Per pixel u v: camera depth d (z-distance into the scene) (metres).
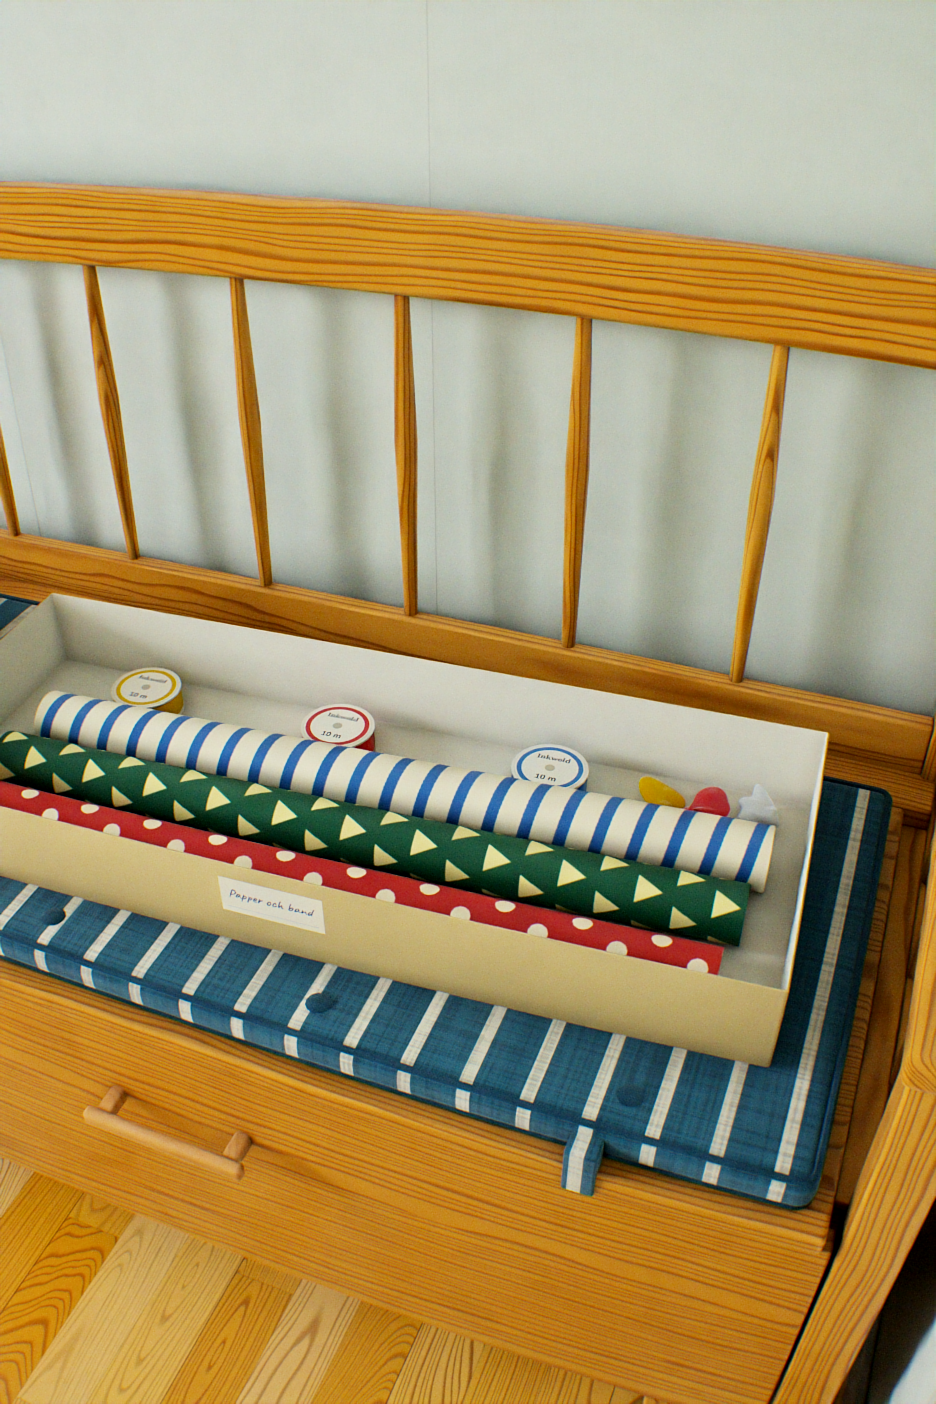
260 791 1.055
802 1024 0.916
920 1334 0.899
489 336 1.183
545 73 1.024
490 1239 0.967
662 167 1.035
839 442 1.116
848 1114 0.892
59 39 1.158
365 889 0.973
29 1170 1.343
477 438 1.251
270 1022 0.922
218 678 1.249
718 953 0.913
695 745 1.114
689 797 1.122
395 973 0.950
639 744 1.133
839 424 1.107
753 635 1.262
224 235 1.154
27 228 1.226
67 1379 1.145
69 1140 1.147
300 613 1.381
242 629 1.202
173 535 1.468
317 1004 0.935
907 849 1.152
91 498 1.483
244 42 1.098
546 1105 0.864
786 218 1.021
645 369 1.146
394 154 1.113
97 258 1.218
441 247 1.086
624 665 1.265
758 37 0.946
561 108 1.036
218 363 1.310
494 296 1.094
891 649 1.213
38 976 1.004
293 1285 1.238
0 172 1.269
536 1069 0.887
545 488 1.255
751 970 0.956
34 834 0.995
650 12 0.964
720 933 0.954
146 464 1.423
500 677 1.139
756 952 0.971
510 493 1.273
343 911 0.927
